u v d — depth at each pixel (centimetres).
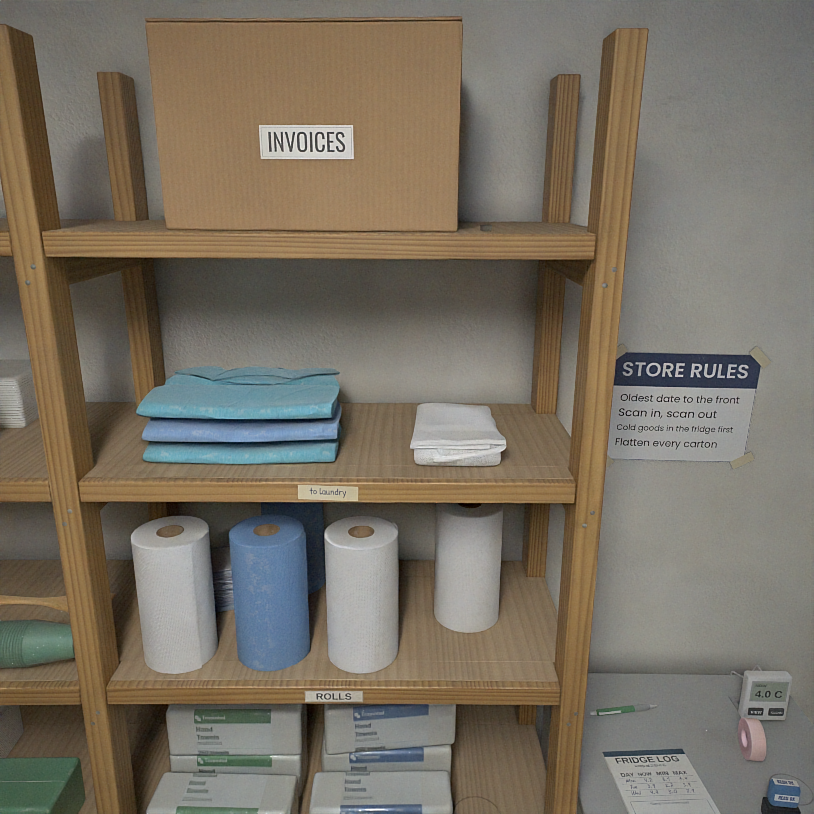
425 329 134.2
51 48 120.6
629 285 131.6
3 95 85.6
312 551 133.2
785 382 136.9
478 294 132.2
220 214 94.4
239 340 134.9
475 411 117.9
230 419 109.3
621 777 125.0
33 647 112.3
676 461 141.8
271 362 136.2
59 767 128.0
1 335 134.9
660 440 140.2
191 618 111.3
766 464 141.9
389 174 91.7
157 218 128.5
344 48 87.7
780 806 116.4
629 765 127.6
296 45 87.9
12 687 110.6
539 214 128.0
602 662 155.5
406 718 130.0
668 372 136.2
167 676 112.7
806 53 120.4
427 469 104.9
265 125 90.7
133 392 138.0
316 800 121.4
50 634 113.3
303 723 132.7
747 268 130.7
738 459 141.4
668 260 130.3
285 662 114.0
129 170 119.9
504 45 120.1
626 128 86.3
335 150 91.1
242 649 114.2
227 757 130.9
